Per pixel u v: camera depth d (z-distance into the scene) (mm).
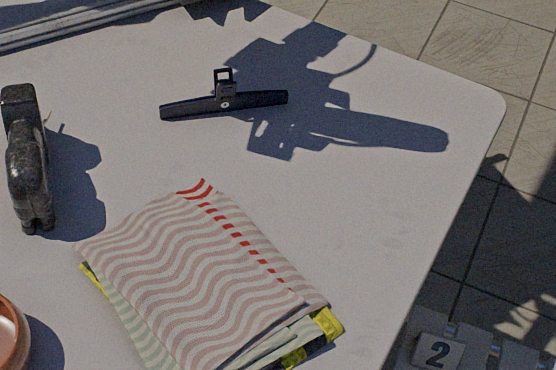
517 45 2173
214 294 717
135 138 860
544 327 1605
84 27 965
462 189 844
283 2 2228
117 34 967
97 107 886
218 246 751
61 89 900
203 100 872
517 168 1880
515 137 1949
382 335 725
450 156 873
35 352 691
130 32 971
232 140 867
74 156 838
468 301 1633
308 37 987
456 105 926
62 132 859
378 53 976
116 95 900
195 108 877
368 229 801
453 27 2206
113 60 937
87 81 911
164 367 673
